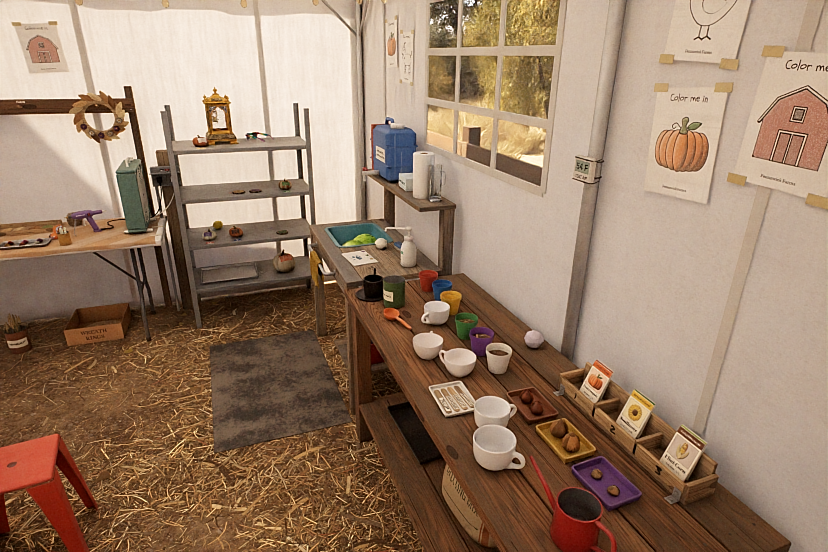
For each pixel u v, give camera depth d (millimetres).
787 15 1088
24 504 2265
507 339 2010
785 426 1211
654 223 1498
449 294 2233
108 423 2769
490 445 1432
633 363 1650
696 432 1445
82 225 3520
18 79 3257
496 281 2431
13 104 3233
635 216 1564
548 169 1939
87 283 3832
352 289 2423
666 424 1412
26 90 3292
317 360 3364
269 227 3935
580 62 1705
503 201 2278
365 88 3977
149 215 3631
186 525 2176
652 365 1574
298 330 3738
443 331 2062
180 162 3760
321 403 2947
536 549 1150
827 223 1070
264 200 4082
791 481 1216
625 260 1625
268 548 2080
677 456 1351
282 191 3655
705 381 1395
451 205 2601
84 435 2679
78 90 3389
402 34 3104
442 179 2853
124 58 3415
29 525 2165
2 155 3366
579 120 1747
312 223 3764
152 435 2687
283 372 3229
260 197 3567
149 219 3561
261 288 4335
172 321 3837
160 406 2909
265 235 3759
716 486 1328
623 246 1626
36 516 2207
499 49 2139
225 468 2480
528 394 1618
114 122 3422
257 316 3930
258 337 3637
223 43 3589
